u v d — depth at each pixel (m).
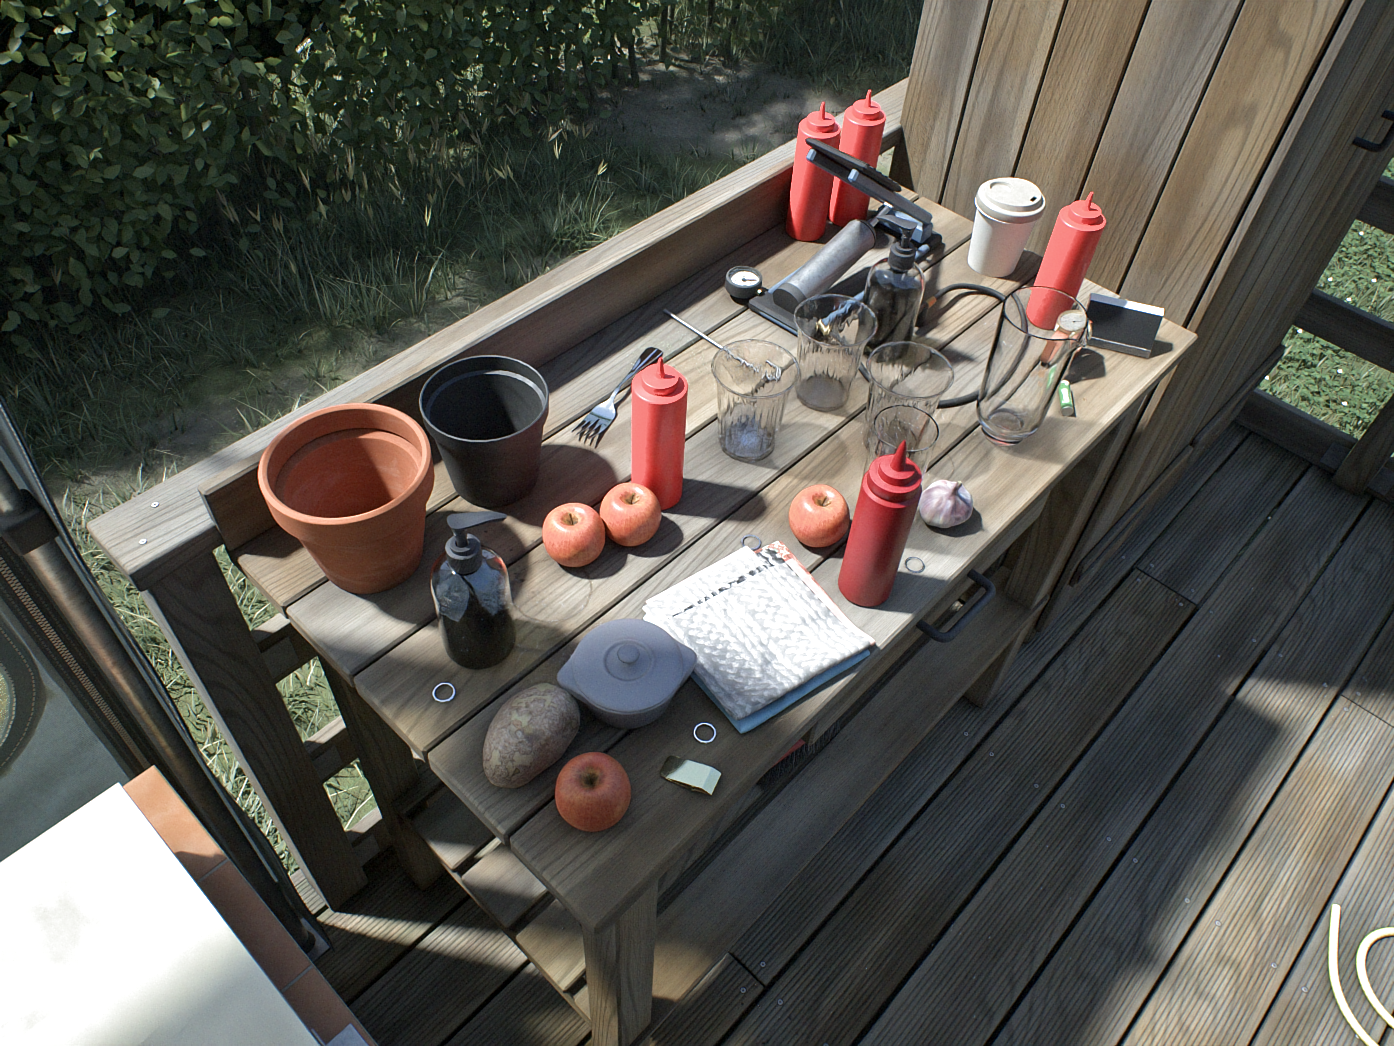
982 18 1.440
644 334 1.327
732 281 1.371
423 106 3.667
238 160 3.511
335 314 3.407
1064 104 1.424
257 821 2.210
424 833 1.448
